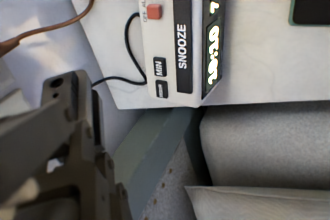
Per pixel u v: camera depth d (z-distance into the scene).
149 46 0.307
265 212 0.443
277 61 0.332
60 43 0.410
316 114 0.462
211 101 0.391
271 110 0.499
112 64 0.420
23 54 0.360
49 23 0.396
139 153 0.430
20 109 0.336
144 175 0.419
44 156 0.082
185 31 0.276
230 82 0.367
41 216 0.086
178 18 0.272
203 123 0.551
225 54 0.350
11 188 0.064
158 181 0.463
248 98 0.369
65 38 0.418
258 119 0.497
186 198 0.544
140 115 0.573
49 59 0.393
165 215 0.474
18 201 0.071
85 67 0.449
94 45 0.414
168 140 0.485
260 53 0.334
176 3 0.265
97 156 0.139
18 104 0.335
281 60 0.330
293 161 0.488
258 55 0.336
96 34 0.403
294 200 0.435
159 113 0.509
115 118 0.506
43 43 0.386
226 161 0.547
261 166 0.518
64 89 0.138
